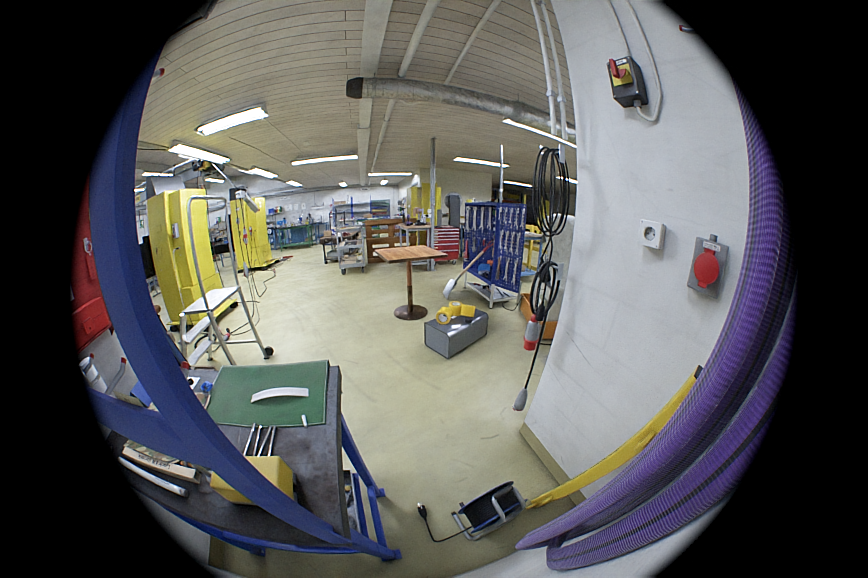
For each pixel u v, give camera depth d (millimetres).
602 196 590
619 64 280
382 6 555
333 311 2742
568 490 502
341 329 2333
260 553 274
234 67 669
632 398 501
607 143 504
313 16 533
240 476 65
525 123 1855
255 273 4514
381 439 1123
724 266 208
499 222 2488
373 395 1473
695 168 248
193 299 1814
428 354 1972
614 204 551
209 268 2191
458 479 883
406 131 3227
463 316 2132
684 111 204
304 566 311
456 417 1305
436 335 1946
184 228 1593
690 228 312
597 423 632
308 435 326
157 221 1303
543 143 3300
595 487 546
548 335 2096
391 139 3632
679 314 368
